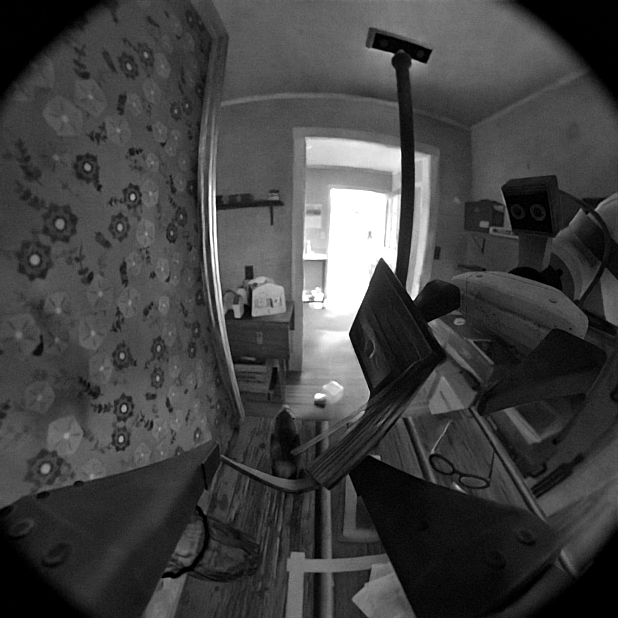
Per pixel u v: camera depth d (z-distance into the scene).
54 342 0.067
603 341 0.315
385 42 0.106
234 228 1.494
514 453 0.513
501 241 1.049
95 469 0.077
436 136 1.101
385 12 0.282
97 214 0.092
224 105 1.042
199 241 0.257
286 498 0.252
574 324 0.054
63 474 0.051
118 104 0.068
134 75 0.065
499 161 0.855
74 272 0.081
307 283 3.885
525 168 0.662
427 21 0.271
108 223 0.105
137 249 0.145
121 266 0.128
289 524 0.209
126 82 0.063
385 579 0.117
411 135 0.167
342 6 0.284
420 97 0.858
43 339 0.059
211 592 0.097
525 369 0.061
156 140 0.126
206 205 0.237
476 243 1.342
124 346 0.135
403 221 0.214
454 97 0.728
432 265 1.566
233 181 1.340
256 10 0.296
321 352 2.295
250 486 0.267
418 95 0.842
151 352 0.173
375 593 0.102
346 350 2.335
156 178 0.146
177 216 0.198
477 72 0.442
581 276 0.077
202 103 0.169
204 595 0.092
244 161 1.275
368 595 0.101
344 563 0.149
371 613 0.082
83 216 0.080
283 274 1.641
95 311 0.103
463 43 0.312
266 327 1.269
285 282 1.667
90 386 0.093
